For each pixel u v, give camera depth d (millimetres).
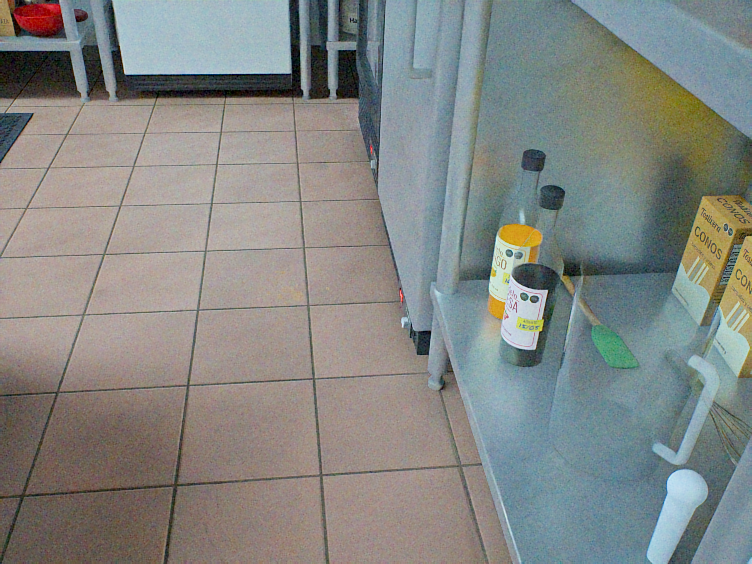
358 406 1424
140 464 1288
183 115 2574
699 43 426
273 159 2309
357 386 1470
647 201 1342
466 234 1337
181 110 2610
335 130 2512
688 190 1338
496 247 1214
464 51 1081
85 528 1176
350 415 1403
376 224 2000
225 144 2389
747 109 384
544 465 1005
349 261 1844
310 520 1204
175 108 2624
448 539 1183
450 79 1166
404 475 1288
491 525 1208
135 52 2566
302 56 2634
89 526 1180
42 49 2507
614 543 906
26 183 2123
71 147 2330
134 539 1163
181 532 1176
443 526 1203
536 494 964
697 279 1274
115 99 2648
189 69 2621
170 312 1647
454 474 1294
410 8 1114
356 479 1277
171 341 1565
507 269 1207
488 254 1369
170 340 1567
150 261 1813
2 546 1144
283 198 2102
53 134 2406
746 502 442
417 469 1300
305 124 2546
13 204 2020
